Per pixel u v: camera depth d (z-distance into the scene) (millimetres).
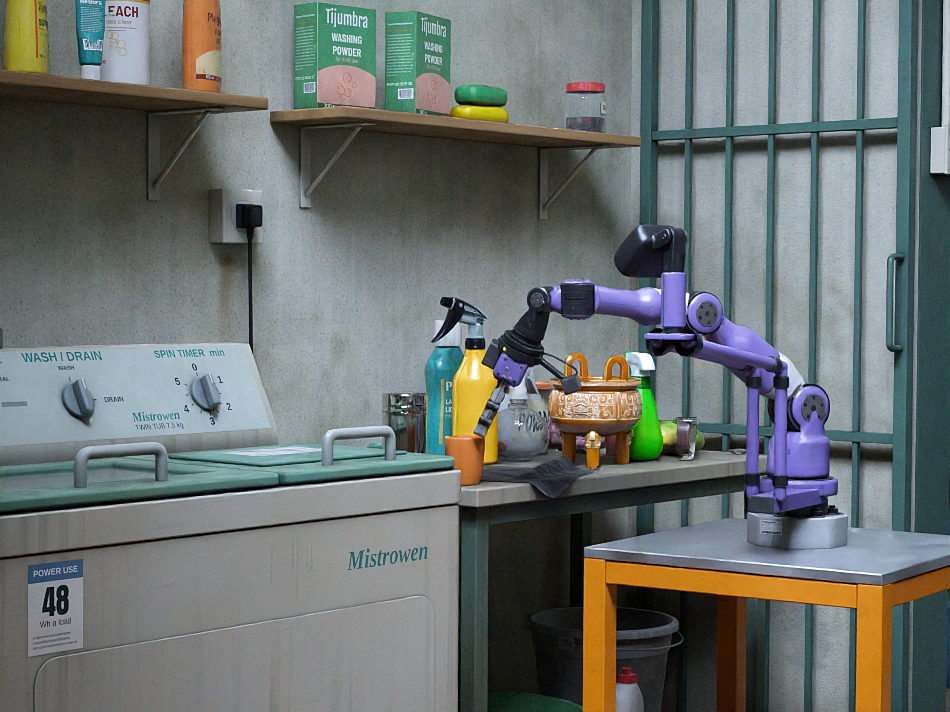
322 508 2515
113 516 2260
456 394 3286
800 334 3678
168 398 2834
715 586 2844
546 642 3434
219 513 2383
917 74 3511
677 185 3849
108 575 2260
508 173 3634
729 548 2957
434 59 3288
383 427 2658
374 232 3368
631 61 3911
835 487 2994
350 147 3318
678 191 3848
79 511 2223
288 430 3228
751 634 3497
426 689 2676
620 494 3172
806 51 3656
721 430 3745
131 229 2968
